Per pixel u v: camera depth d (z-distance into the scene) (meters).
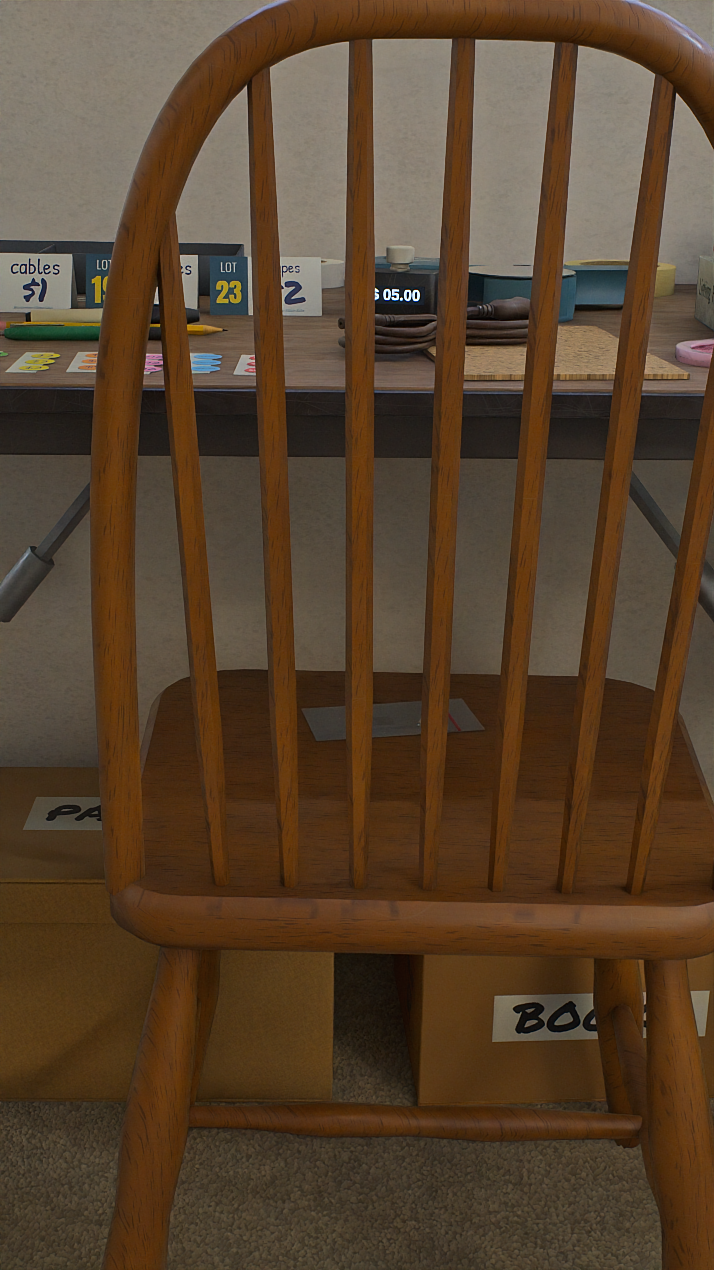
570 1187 1.379
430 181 1.513
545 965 1.445
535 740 1.167
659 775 0.901
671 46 0.718
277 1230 1.322
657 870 0.971
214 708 0.889
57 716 1.680
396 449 1.023
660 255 1.544
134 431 0.822
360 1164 1.406
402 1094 1.506
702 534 0.835
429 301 1.234
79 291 1.371
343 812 1.043
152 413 0.951
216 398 0.948
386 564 1.637
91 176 1.500
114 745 0.904
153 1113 0.997
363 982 1.695
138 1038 1.462
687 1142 0.995
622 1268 1.286
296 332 1.169
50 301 1.252
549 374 0.796
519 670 0.871
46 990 1.444
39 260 1.254
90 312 1.177
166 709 1.213
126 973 1.439
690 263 1.547
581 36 0.718
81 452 1.016
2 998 1.446
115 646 0.876
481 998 1.451
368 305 0.781
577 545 1.638
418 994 1.477
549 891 0.943
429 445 1.023
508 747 0.893
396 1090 1.513
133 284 0.778
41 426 1.010
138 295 0.782
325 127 1.493
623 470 0.817
